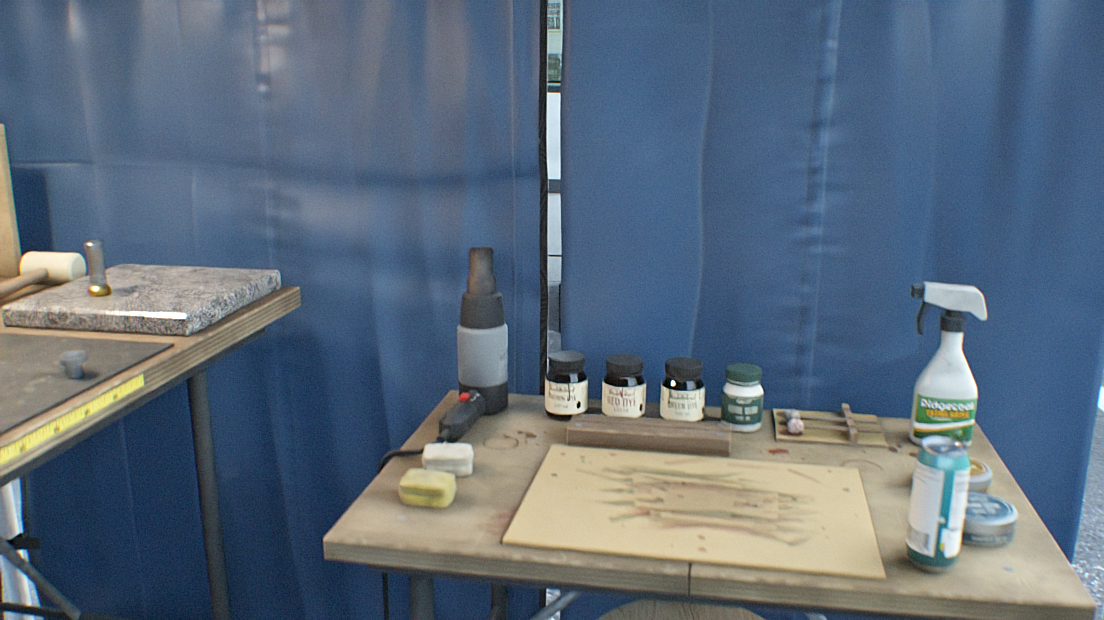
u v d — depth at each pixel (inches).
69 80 62.48
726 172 56.39
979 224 54.48
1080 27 51.03
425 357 62.92
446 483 43.86
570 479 46.34
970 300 48.90
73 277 58.64
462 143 59.05
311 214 61.92
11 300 55.48
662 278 58.55
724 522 42.03
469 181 59.77
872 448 50.75
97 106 63.03
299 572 69.09
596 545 39.99
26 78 62.58
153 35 60.30
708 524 41.85
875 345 57.14
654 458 48.84
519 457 49.47
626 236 58.19
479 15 56.90
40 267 58.36
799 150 55.25
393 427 64.48
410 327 62.52
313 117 60.40
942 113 53.48
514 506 44.00
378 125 59.75
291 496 67.50
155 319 48.26
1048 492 57.70
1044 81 51.98
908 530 38.62
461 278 61.34
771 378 58.85
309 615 69.93
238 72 60.65
